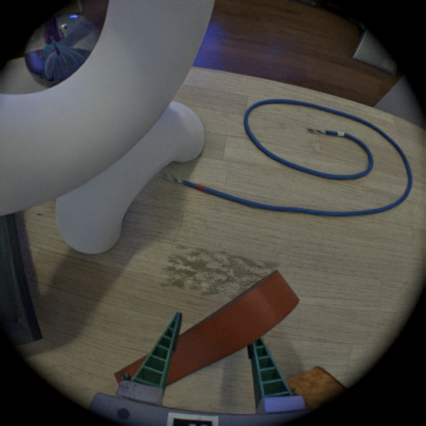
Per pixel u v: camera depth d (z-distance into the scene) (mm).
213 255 239
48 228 242
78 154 110
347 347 210
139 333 212
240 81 322
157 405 89
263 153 282
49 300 217
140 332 212
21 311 175
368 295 229
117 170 166
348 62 1413
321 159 283
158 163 191
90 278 227
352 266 239
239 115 300
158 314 218
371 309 223
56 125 99
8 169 79
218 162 276
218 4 1574
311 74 1339
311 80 1320
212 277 231
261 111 304
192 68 327
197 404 191
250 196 263
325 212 254
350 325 218
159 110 142
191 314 220
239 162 277
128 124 129
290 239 248
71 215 171
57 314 213
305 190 268
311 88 1296
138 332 212
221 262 237
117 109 120
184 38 113
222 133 290
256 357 135
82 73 115
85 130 111
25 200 96
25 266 227
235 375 201
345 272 237
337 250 245
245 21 1502
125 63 113
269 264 237
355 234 252
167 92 135
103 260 233
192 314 220
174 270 232
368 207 264
